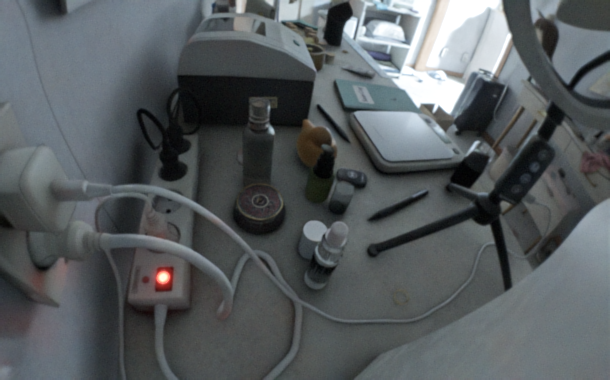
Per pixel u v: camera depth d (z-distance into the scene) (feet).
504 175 0.799
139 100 1.200
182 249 0.491
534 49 0.465
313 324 0.859
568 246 0.224
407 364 0.486
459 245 1.166
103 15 0.755
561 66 3.738
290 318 0.866
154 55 1.383
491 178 5.580
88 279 0.702
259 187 1.147
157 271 0.786
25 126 0.443
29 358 0.337
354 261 1.054
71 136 0.656
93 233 0.434
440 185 1.458
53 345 0.429
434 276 1.037
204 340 0.775
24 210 0.284
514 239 1.225
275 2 3.858
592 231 0.177
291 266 1.007
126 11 0.943
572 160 3.067
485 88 5.557
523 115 5.426
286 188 1.292
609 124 0.446
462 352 0.319
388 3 6.991
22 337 0.334
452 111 6.707
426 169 1.514
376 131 1.602
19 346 0.323
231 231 0.453
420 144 1.573
